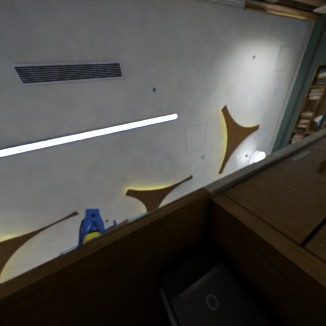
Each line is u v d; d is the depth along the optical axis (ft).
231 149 12.342
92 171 7.499
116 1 5.213
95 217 1.600
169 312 1.315
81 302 0.955
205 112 9.519
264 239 0.812
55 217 7.593
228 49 8.321
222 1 6.947
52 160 6.393
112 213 9.357
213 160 12.243
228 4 7.215
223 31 7.700
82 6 4.865
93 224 1.546
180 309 0.992
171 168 10.214
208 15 6.974
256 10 6.752
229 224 1.064
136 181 9.188
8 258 7.025
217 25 7.401
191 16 6.628
